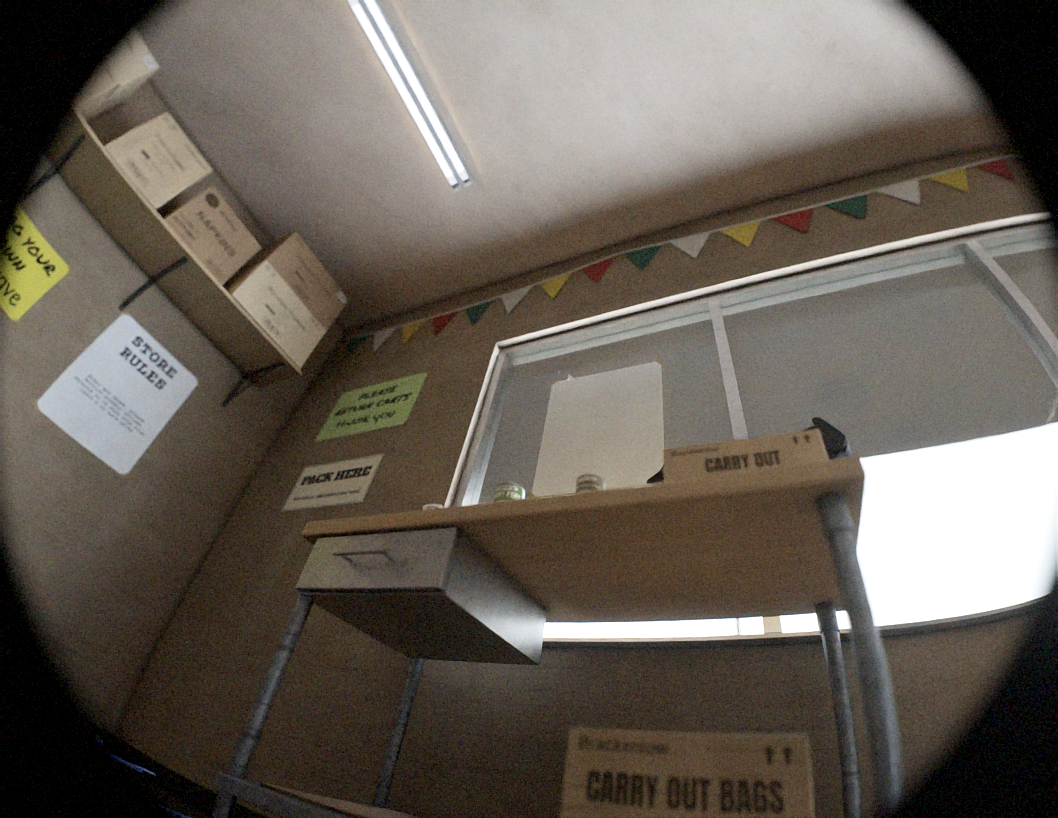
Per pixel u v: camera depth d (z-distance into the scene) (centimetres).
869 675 58.7
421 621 113.3
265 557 229.9
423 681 150.9
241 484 283.6
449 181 279.2
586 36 221.9
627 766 72.9
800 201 252.4
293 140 280.3
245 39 237.3
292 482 267.0
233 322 266.6
